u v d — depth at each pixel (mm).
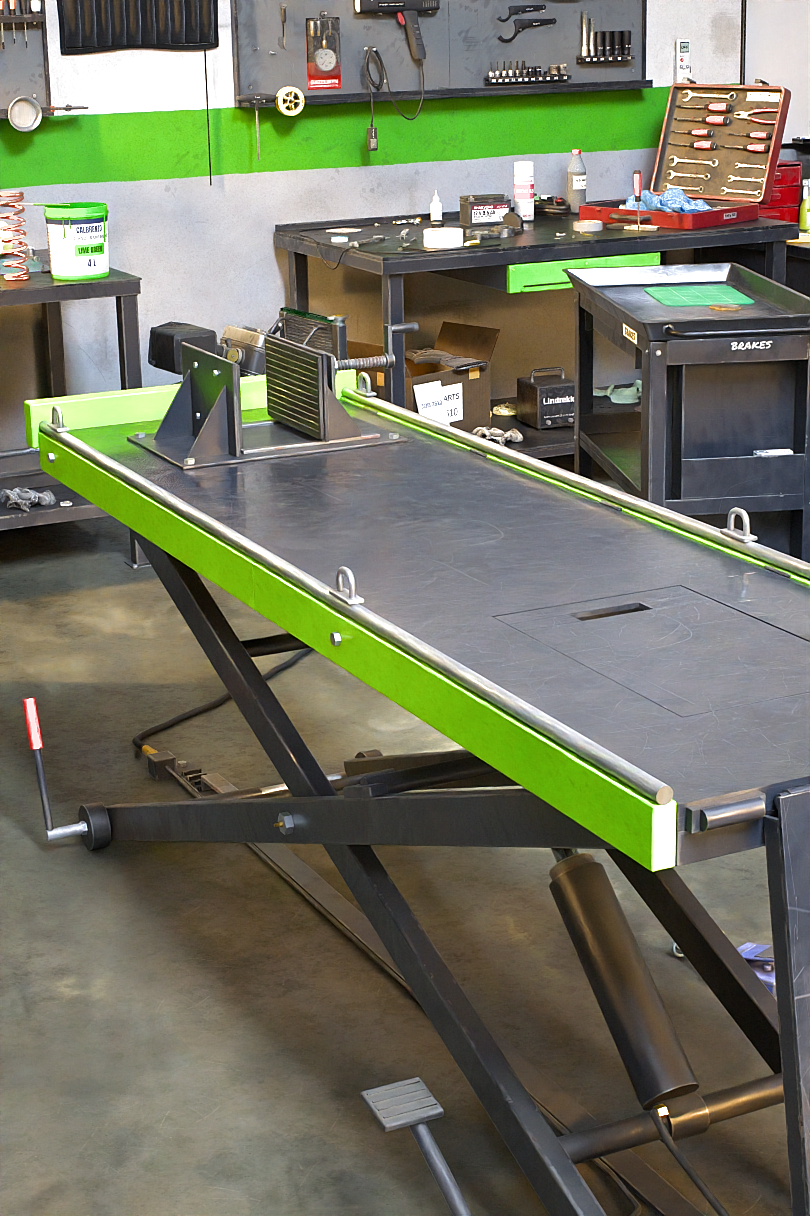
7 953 3731
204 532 3262
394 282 6316
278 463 3729
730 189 7113
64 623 5641
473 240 6461
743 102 7114
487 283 6591
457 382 6824
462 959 3674
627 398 7389
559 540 3187
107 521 6692
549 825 2481
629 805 2201
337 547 3175
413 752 4655
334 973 3632
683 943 3172
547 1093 3212
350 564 3082
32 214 6623
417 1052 3360
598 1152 2788
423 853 4120
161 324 6905
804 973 2227
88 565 6195
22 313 6689
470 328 7010
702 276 5377
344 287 7162
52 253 5934
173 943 3757
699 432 4733
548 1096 3203
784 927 2221
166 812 3810
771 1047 2995
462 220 7018
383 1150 3080
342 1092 3244
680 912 3167
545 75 7236
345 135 7024
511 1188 2976
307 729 4811
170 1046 3394
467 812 2677
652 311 4941
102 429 4043
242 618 5652
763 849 4104
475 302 7399
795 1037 2233
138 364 6009
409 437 3915
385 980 3603
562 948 3707
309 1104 3211
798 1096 2244
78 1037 3429
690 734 2371
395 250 6403
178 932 3800
